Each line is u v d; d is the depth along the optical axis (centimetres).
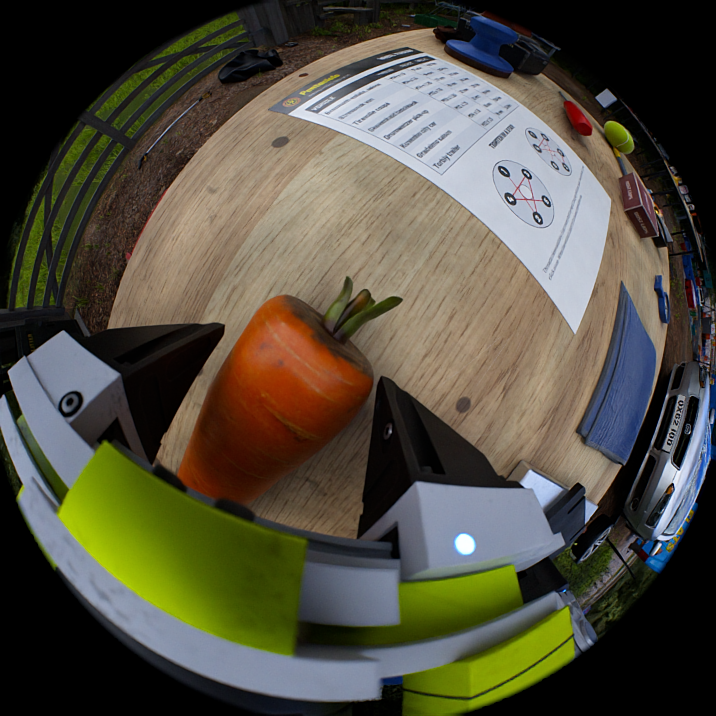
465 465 5.9
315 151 11.5
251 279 12.7
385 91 10.3
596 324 12.9
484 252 12.4
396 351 13.3
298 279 12.7
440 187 11.8
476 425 13.9
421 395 13.6
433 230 12.3
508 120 10.3
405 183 11.9
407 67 9.4
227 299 12.8
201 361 8.2
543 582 8.4
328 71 9.7
